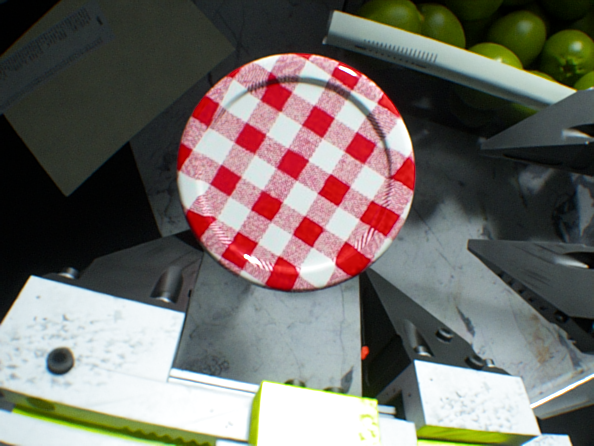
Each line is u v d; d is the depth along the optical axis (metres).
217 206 0.141
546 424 0.436
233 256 0.142
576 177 0.466
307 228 0.141
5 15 0.446
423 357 0.124
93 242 0.446
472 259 0.461
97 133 0.447
